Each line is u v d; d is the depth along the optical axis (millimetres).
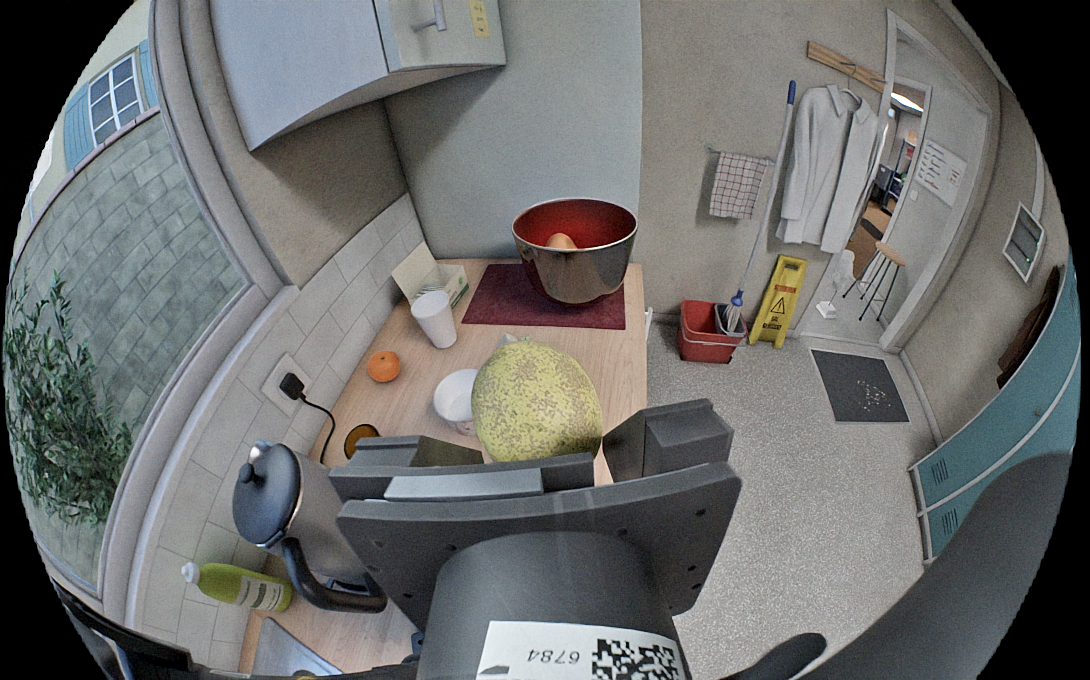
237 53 143
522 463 77
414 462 89
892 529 767
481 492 68
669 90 906
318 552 235
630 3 314
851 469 1061
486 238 811
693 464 84
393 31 175
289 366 432
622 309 646
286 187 372
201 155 209
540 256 505
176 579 152
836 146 718
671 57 792
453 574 57
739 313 1420
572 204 637
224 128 214
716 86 829
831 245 1056
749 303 1606
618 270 539
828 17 354
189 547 197
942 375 939
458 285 705
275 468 232
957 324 792
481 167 653
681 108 951
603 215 628
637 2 309
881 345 1504
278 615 275
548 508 61
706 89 853
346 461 473
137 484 151
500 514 61
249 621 252
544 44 412
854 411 1256
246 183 292
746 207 1134
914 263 1188
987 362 511
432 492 69
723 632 776
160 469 198
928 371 1087
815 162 811
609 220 625
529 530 61
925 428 1015
